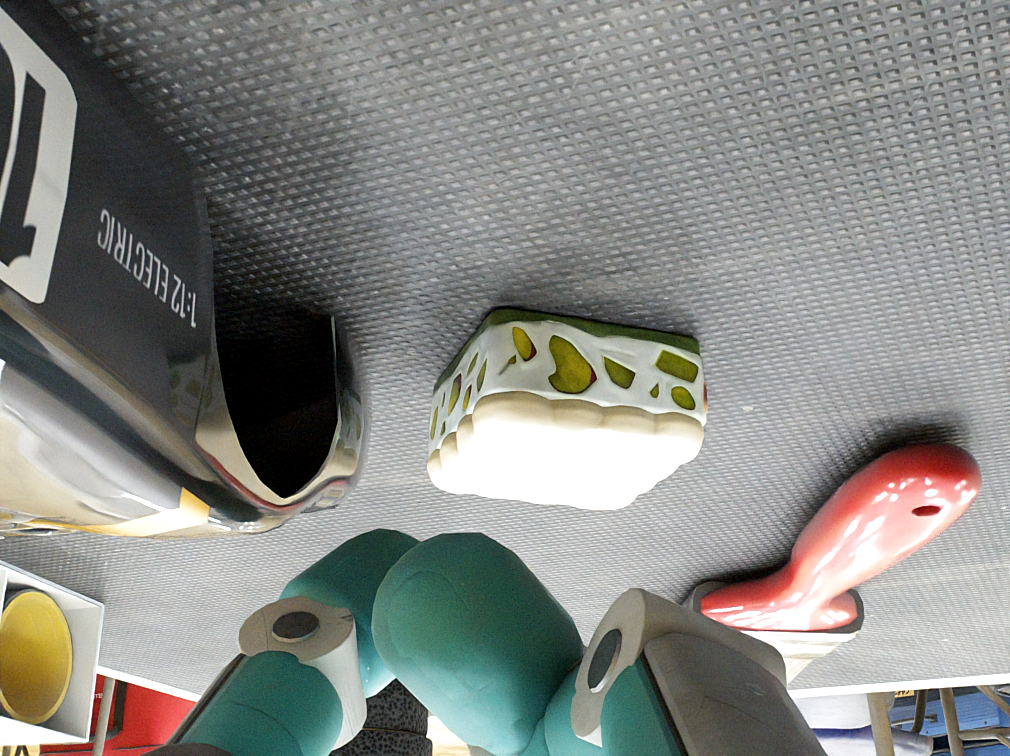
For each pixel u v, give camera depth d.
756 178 0.205
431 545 0.168
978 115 0.189
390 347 0.260
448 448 0.255
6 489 0.192
